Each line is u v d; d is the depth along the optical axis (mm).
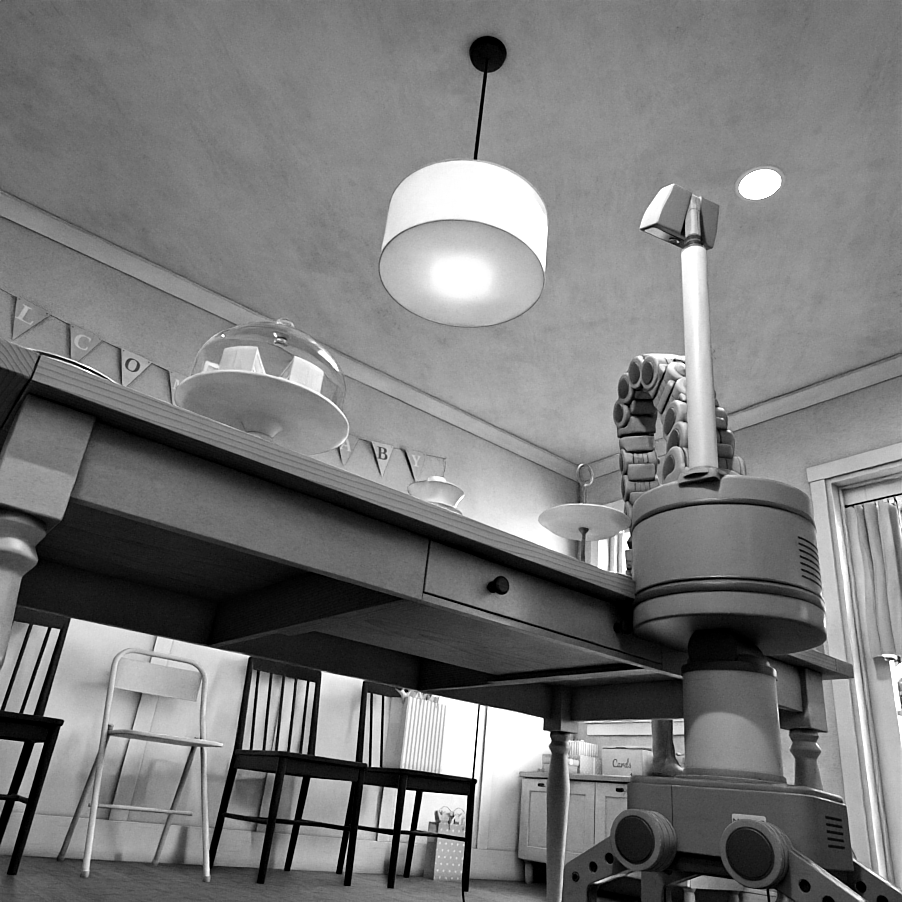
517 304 2173
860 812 3227
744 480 1355
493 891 3380
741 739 1254
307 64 2596
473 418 4778
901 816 3204
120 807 2709
